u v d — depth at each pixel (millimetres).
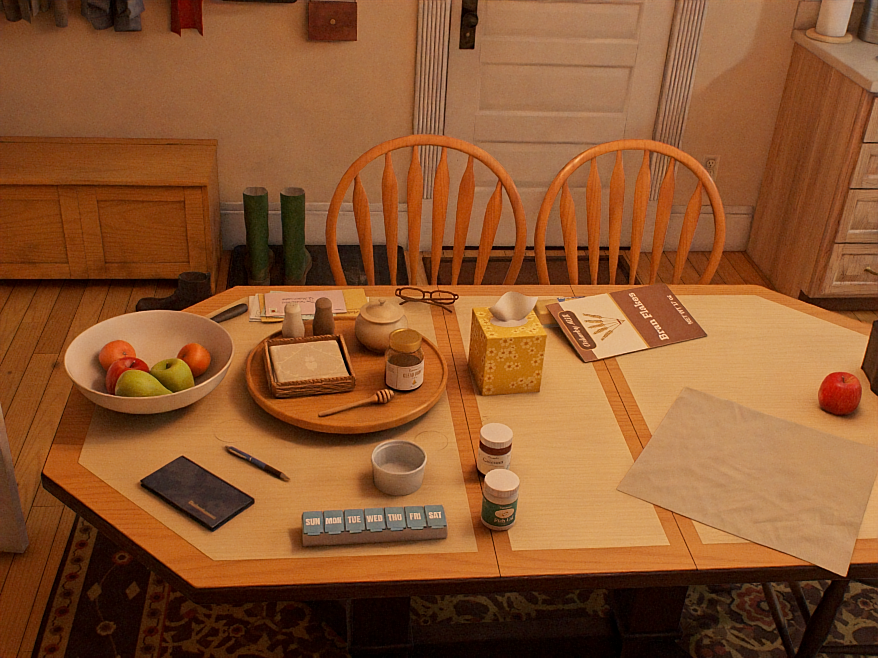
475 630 2189
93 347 1836
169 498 1579
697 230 4142
